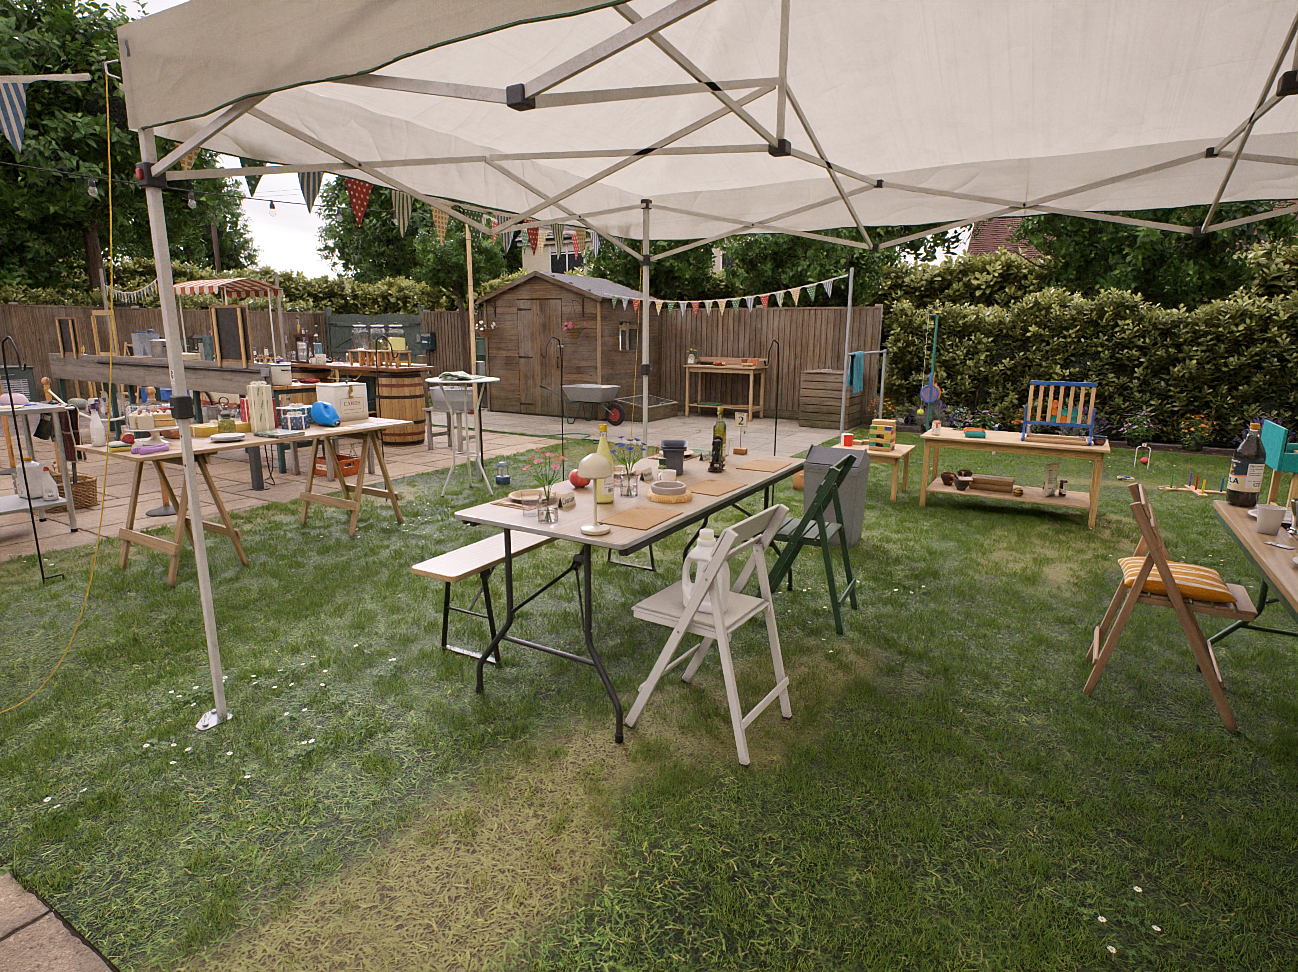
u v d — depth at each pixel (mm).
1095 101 3090
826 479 3230
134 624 3412
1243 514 2690
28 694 2753
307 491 5164
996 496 5528
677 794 2190
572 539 2354
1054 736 2520
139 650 3091
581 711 2647
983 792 2210
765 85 2494
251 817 2071
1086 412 9659
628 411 11193
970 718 2635
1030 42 2891
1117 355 9345
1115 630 2718
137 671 2934
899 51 3073
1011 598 3821
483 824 2050
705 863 1906
